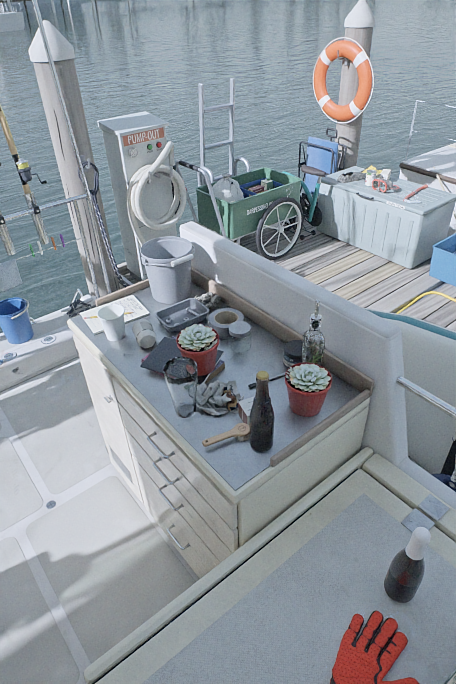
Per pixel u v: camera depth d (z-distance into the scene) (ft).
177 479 4.465
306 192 12.545
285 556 3.746
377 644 3.150
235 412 4.127
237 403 4.157
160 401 4.281
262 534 3.905
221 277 5.521
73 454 7.396
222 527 4.020
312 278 11.482
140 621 5.386
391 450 4.393
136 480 6.064
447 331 5.473
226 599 3.495
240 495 3.511
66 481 6.990
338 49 12.155
